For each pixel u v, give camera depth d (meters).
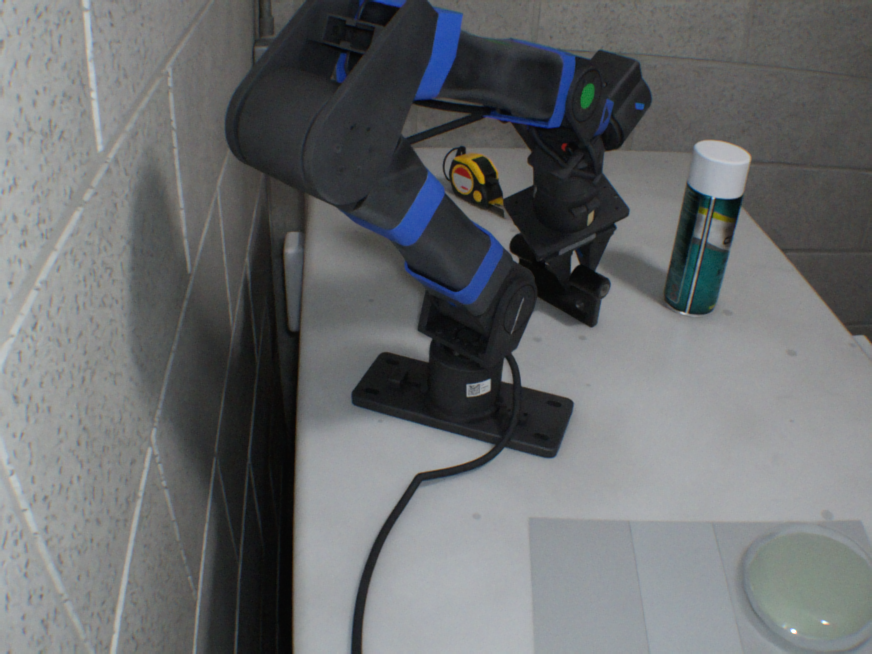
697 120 1.499
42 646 0.292
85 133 0.396
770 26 1.405
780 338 0.859
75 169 0.381
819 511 0.642
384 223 0.499
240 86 0.451
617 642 0.533
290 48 0.461
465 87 0.506
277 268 1.563
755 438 0.720
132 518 0.478
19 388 0.301
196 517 0.683
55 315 0.350
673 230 1.057
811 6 1.388
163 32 0.570
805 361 0.825
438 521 0.622
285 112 0.427
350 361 0.784
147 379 0.532
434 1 1.315
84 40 0.388
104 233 0.434
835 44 1.436
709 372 0.801
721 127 1.513
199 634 0.645
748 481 0.672
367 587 0.556
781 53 1.438
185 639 0.584
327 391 0.744
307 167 0.422
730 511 0.642
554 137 0.671
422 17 0.437
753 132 1.526
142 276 0.526
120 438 0.456
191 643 0.604
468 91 0.511
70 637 0.329
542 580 0.578
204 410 0.759
